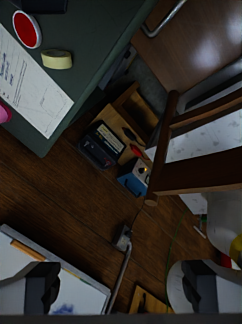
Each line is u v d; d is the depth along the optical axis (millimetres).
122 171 897
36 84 403
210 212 383
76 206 726
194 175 272
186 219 1279
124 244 766
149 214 1020
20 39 321
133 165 839
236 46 419
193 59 473
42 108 454
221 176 238
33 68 374
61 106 421
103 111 772
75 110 420
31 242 512
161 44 478
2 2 301
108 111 761
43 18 292
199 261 78
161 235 1027
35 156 684
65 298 571
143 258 871
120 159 962
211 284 65
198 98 783
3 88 461
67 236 658
